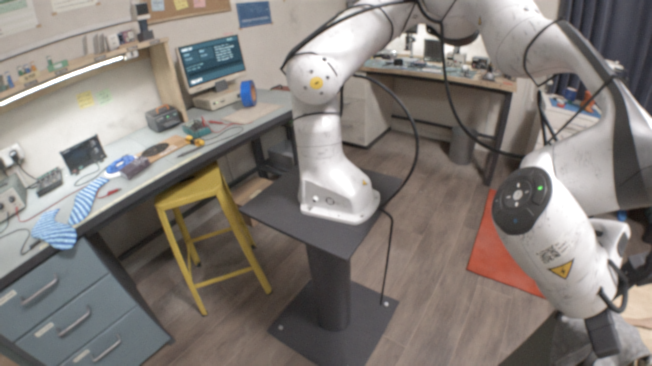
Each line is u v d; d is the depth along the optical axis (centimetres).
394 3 40.1
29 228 59.0
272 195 75.2
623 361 20.8
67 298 59.2
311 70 43.9
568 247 17.3
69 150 83.7
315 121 57.8
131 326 79.7
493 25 32.1
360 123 228.2
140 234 141.1
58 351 56.7
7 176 73.4
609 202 17.9
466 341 93.9
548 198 18.0
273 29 178.7
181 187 96.2
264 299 124.2
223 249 154.9
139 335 83.0
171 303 122.3
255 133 106.2
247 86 119.0
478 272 121.4
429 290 119.0
